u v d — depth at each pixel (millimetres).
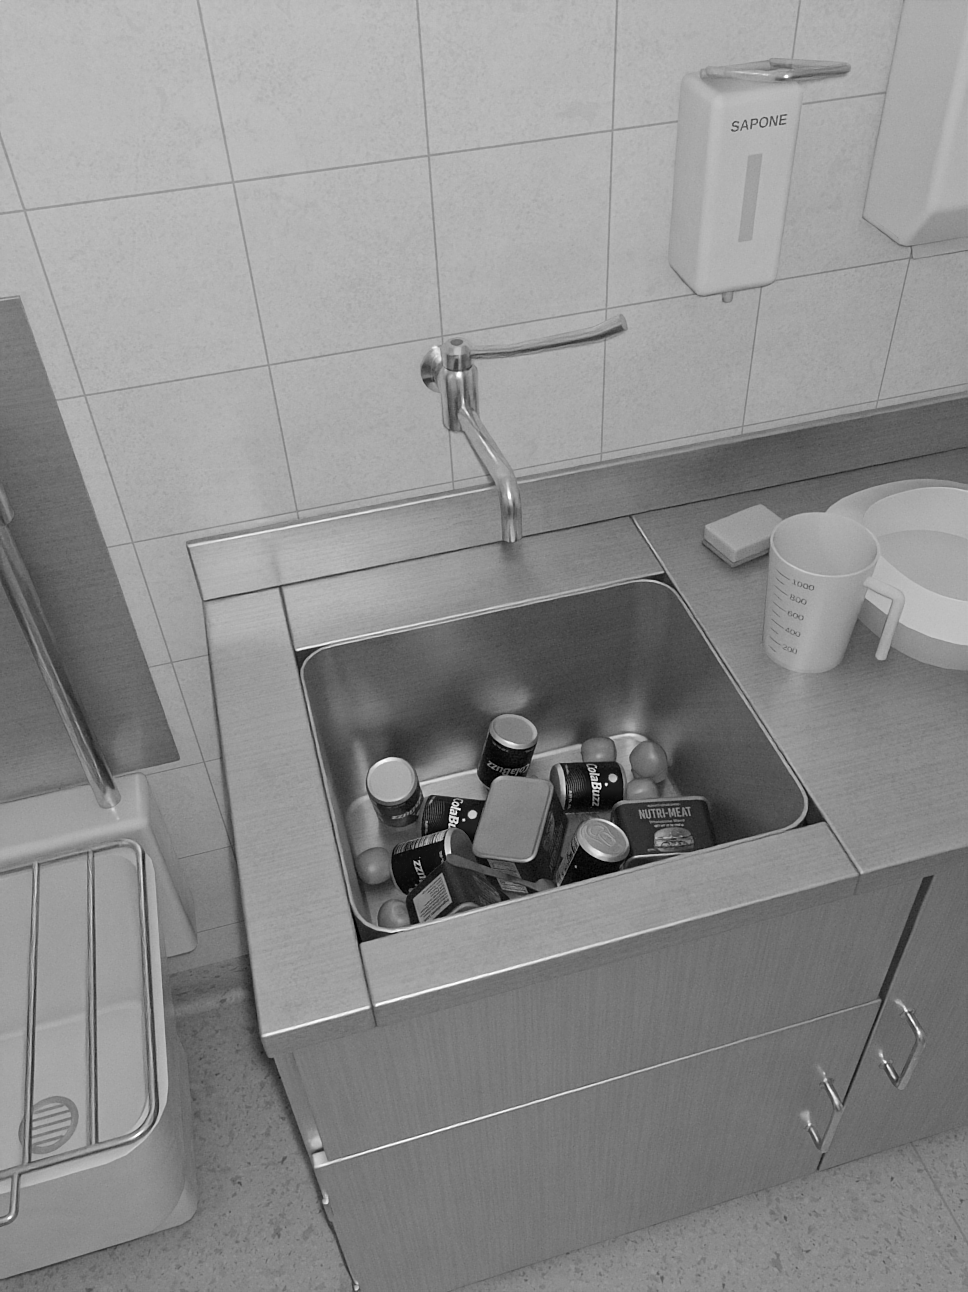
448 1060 1101
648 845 1323
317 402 1276
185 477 1293
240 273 1155
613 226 1235
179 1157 1382
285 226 1137
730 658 1287
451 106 1105
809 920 1117
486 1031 1084
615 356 1346
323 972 1004
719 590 1378
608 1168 1395
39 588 1330
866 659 1277
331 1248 1670
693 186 1165
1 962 1539
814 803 1128
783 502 1509
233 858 1758
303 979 999
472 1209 1361
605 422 1405
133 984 1624
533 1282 1625
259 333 1203
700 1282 1617
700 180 1146
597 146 1171
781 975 1179
